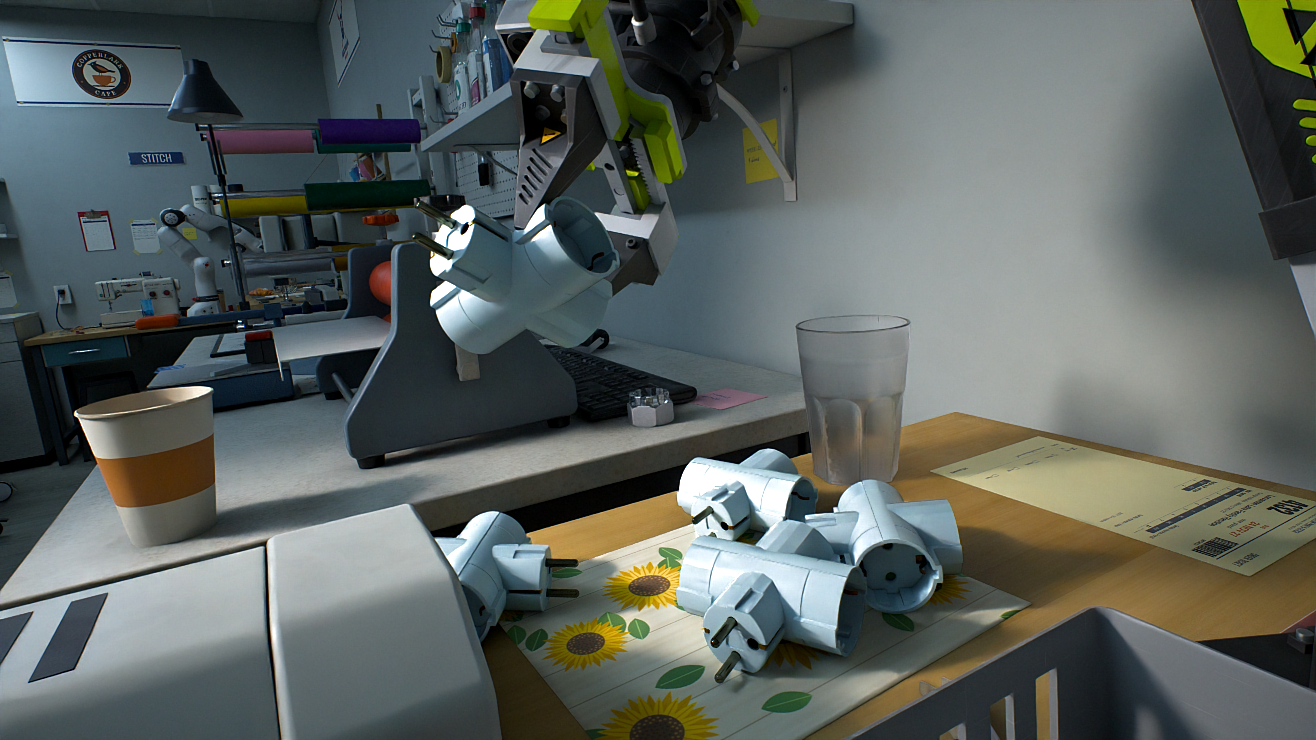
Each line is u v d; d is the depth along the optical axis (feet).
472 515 2.042
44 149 14.462
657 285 4.234
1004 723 0.961
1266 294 1.670
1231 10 0.753
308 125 7.267
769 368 3.400
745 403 2.726
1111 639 0.838
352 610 0.722
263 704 0.653
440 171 7.923
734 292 3.554
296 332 2.939
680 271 3.978
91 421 1.691
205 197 15.493
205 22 15.490
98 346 13.631
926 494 1.739
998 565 1.376
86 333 13.541
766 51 2.906
